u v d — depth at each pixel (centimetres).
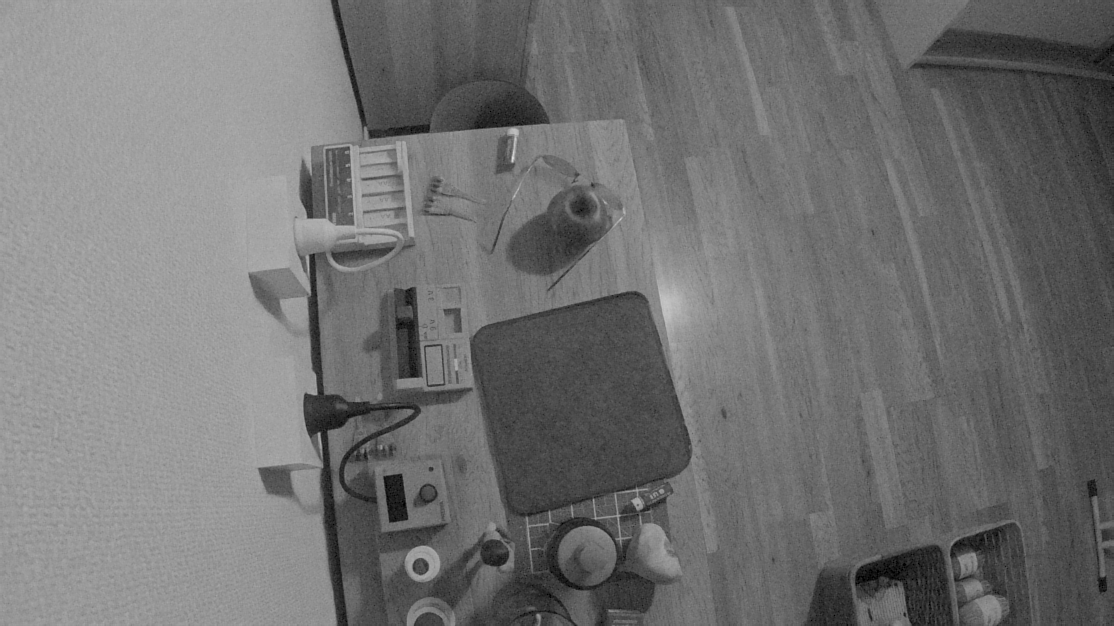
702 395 169.4
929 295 184.2
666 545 72.0
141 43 35.4
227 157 52.4
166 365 36.6
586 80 188.8
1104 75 211.2
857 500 166.8
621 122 89.7
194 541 36.9
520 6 134.8
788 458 167.7
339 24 136.7
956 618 141.7
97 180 29.7
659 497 76.2
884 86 201.4
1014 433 176.6
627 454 78.1
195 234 43.6
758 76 196.1
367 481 74.7
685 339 172.6
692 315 174.5
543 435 77.6
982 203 194.9
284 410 53.3
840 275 182.3
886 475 169.4
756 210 184.3
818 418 171.2
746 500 163.9
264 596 48.2
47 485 22.7
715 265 178.7
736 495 164.0
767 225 183.5
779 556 161.2
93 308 28.5
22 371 22.1
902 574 160.1
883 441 171.6
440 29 138.1
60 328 25.4
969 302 185.3
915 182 193.4
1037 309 187.9
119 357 30.8
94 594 24.6
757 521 162.9
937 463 171.8
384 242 79.9
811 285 180.5
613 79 189.9
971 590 155.6
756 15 202.3
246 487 48.4
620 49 192.9
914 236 188.5
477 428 77.6
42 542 21.6
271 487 55.1
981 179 197.2
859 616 139.9
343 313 79.2
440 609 66.9
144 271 34.8
